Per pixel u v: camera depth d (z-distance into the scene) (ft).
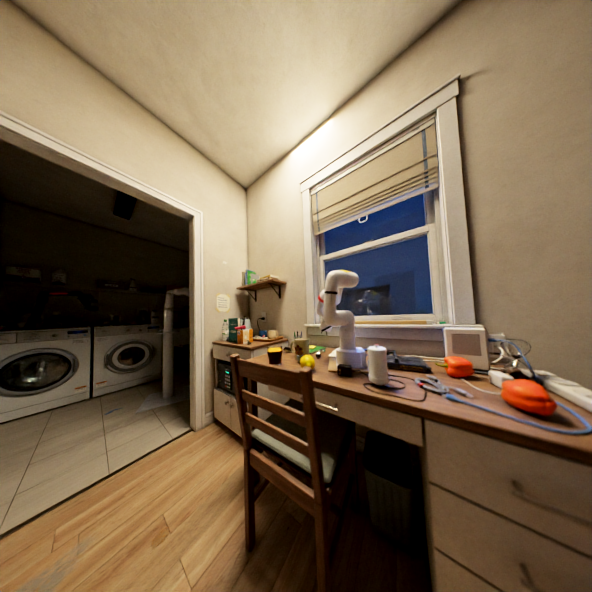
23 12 2.586
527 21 2.229
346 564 1.937
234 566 1.953
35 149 2.707
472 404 1.323
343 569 1.900
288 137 4.549
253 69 3.279
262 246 5.656
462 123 2.610
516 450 1.048
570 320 1.997
